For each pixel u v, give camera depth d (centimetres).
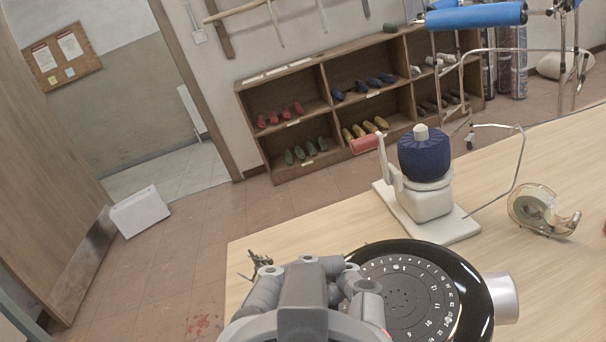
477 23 100.8
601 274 33.7
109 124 354.6
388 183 48.9
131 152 374.9
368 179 205.9
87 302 179.2
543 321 32.2
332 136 257.1
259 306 13.4
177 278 176.6
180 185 288.2
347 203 62.5
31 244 156.7
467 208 51.5
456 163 63.1
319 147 246.5
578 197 45.2
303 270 10.7
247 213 213.9
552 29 252.6
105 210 238.9
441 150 44.3
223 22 205.3
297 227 60.7
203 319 145.3
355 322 10.2
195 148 367.3
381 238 51.7
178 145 382.2
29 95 190.7
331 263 18.9
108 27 309.6
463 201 53.2
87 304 177.5
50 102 328.7
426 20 115.0
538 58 263.0
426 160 44.6
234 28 208.4
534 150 58.6
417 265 23.2
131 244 223.6
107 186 349.6
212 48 211.3
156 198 234.4
